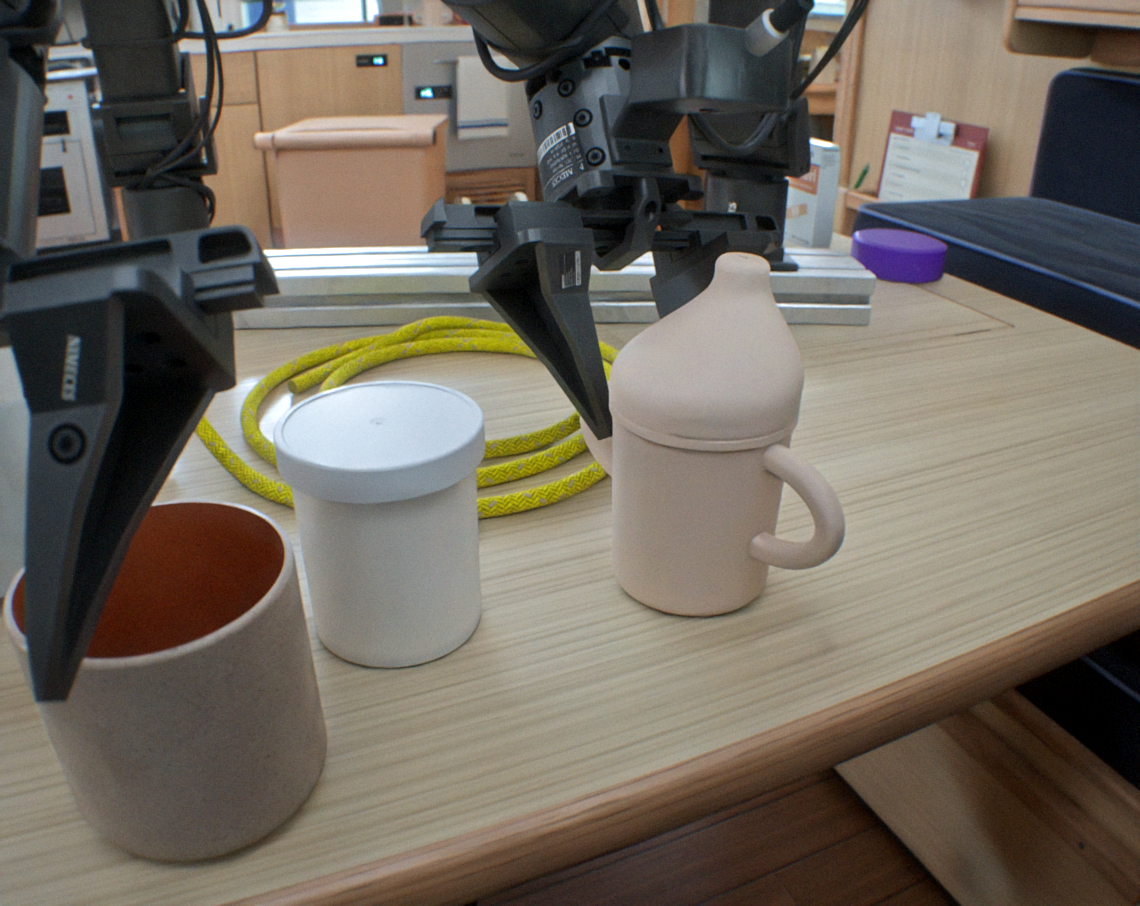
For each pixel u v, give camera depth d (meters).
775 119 0.532
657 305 0.410
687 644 0.336
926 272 0.776
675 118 0.346
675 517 0.326
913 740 0.998
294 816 0.258
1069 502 0.433
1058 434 0.505
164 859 0.233
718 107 0.311
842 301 0.667
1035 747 0.825
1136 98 1.054
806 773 0.302
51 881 0.231
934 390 0.560
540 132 0.366
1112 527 0.412
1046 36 1.112
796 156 0.603
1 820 0.248
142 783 0.217
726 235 0.363
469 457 0.297
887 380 0.573
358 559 0.296
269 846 0.248
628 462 0.331
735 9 0.557
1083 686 0.785
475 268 0.644
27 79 0.195
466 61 2.760
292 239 2.381
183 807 0.223
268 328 0.647
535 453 0.474
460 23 2.931
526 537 0.401
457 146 2.924
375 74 2.721
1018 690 0.862
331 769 0.276
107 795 0.221
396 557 0.297
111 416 0.167
